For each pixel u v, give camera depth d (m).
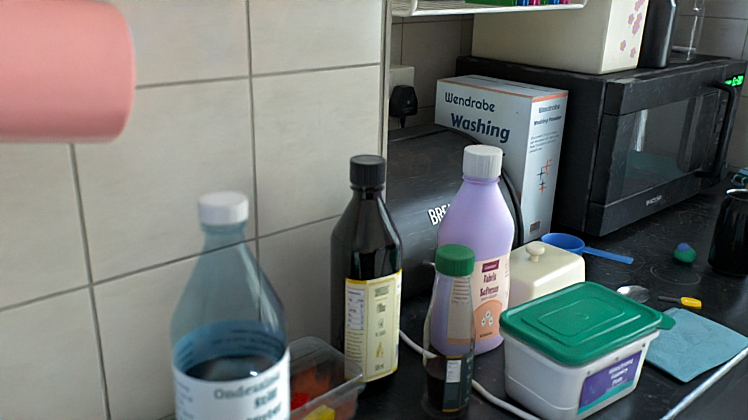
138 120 0.520
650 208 1.146
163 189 0.551
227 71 0.560
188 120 0.549
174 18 0.517
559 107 1.012
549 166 1.041
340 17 0.623
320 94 0.633
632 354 0.658
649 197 1.131
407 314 0.832
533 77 1.080
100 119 0.403
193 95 0.545
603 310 0.675
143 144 0.529
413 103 1.110
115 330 0.559
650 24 1.081
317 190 0.664
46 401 0.536
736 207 0.931
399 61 1.152
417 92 1.204
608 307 0.681
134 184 0.533
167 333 0.594
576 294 0.710
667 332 0.797
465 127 1.063
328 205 0.679
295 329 0.698
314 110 0.633
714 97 1.191
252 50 0.570
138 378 0.587
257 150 0.603
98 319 0.546
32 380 0.524
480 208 0.689
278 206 0.636
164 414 0.616
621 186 1.050
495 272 0.720
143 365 0.586
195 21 0.529
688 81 1.102
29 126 0.381
